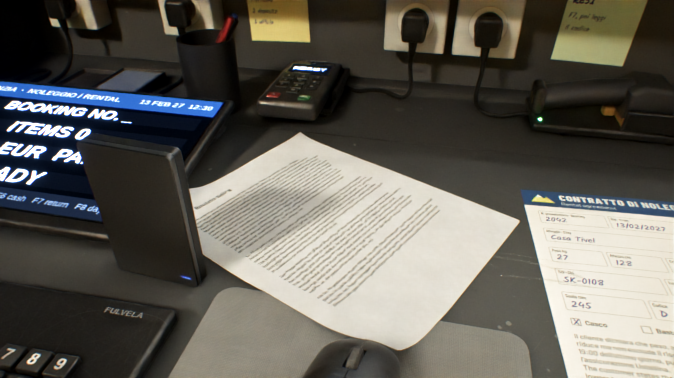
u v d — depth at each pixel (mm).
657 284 388
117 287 386
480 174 526
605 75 684
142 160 326
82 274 398
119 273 399
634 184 510
